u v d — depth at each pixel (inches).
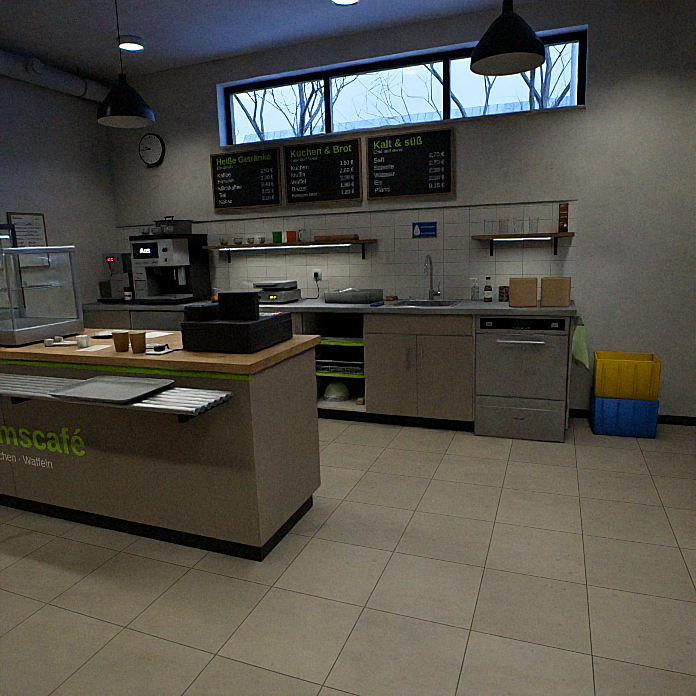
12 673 68.64
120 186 206.83
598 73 142.68
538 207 154.20
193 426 90.39
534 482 119.44
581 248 152.49
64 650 72.69
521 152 153.40
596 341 155.69
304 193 178.59
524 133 152.16
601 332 154.74
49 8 137.67
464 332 145.63
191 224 197.85
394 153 165.38
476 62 98.26
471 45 155.44
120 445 97.46
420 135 161.54
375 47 162.49
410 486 119.89
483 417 148.15
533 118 150.57
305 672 67.89
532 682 64.86
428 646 71.63
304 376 103.56
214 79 183.90
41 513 111.92
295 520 104.82
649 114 140.24
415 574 87.68
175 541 99.19
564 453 134.95
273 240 179.80
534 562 89.60
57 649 72.90
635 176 144.18
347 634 74.47
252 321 92.23
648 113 140.27
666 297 146.97
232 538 91.97
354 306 157.16
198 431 90.20
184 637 74.80
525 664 67.76
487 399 146.80
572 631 73.18
